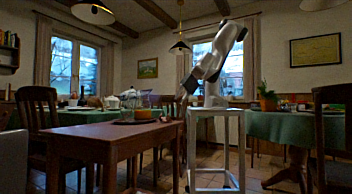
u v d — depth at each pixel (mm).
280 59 2566
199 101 3166
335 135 914
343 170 846
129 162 1373
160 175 1825
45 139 945
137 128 727
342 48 2216
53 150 658
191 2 2822
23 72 2610
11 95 2481
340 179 768
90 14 1740
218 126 2866
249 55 2708
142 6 2732
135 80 4075
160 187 1568
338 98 695
